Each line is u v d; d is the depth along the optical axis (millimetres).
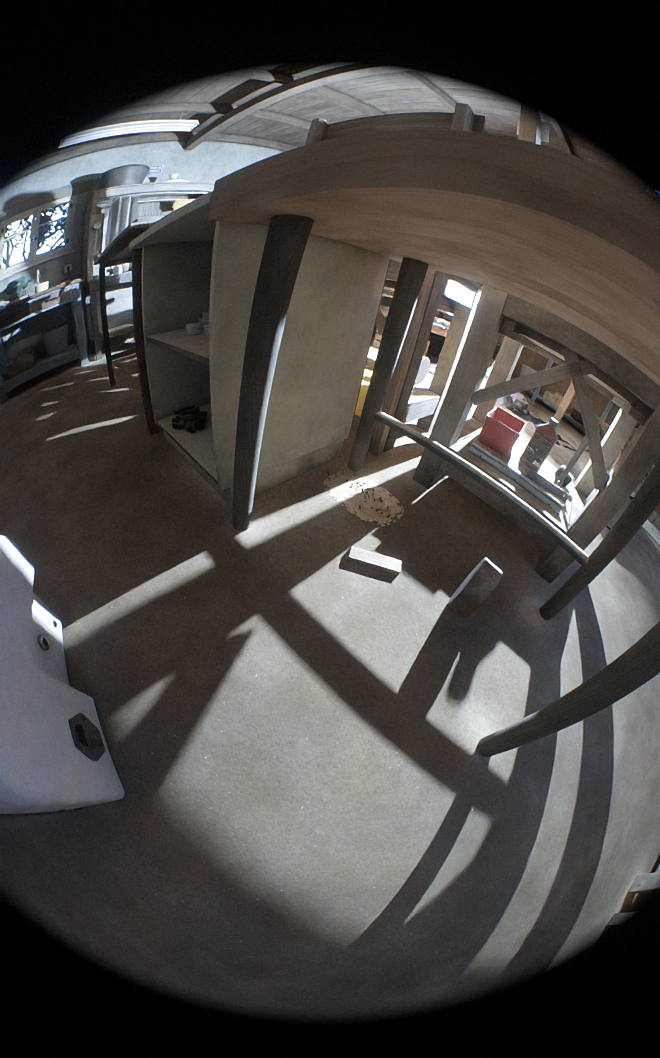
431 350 3151
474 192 89
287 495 942
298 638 640
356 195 156
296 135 925
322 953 148
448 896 254
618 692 229
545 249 130
